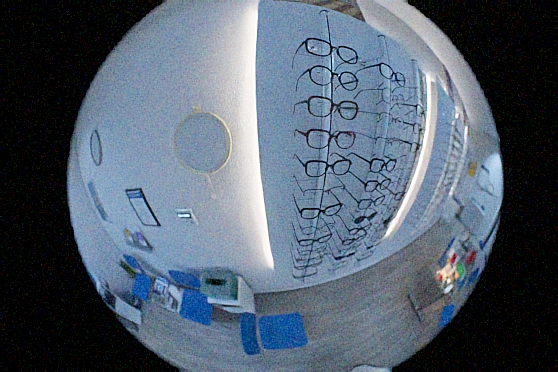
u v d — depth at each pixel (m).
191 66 0.315
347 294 1.254
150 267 0.963
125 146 0.364
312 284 1.426
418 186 0.779
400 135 0.507
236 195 0.629
